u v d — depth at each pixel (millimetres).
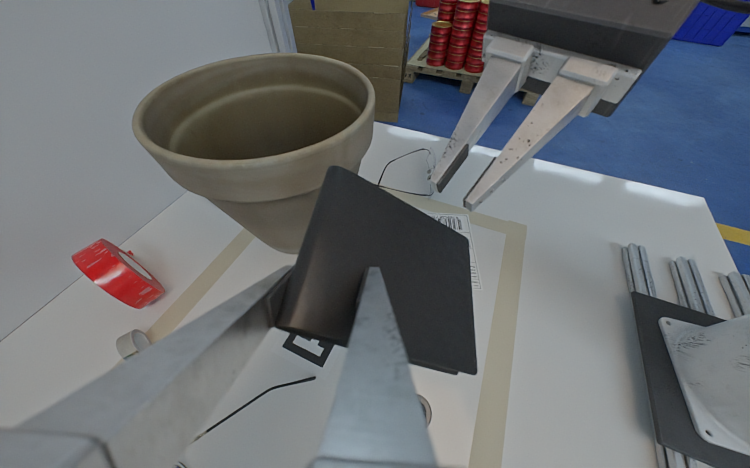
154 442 55
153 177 435
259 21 523
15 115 286
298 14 1556
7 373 310
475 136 167
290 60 353
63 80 310
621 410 290
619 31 127
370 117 266
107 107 354
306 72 362
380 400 54
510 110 2172
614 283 384
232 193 234
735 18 2904
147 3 357
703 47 3067
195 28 421
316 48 1675
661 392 278
